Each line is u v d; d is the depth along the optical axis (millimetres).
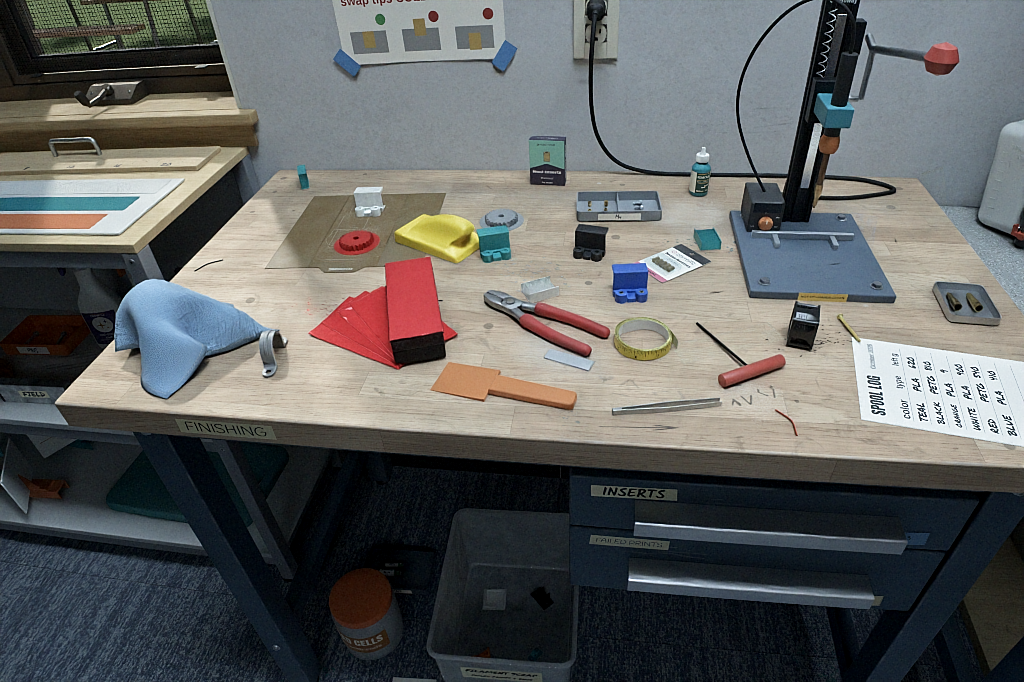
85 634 1405
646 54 1017
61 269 1307
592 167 1149
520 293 860
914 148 1045
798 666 1277
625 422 667
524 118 1110
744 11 957
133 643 1386
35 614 1447
